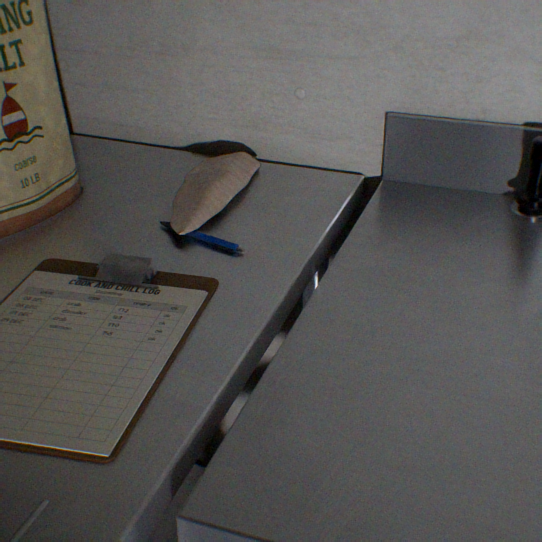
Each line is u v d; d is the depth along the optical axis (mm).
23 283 979
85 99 1375
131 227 1111
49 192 1122
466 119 1171
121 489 700
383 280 988
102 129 1393
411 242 1069
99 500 691
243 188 1217
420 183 1224
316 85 1222
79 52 1335
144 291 961
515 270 1006
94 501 690
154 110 1339
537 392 807
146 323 904
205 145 1339
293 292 994
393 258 1034
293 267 1016
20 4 1041
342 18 1161
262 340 910
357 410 784
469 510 678
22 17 1044
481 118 1163
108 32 1299
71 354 856
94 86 1356
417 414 779
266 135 1291
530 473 714
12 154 1057
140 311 924
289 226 1111
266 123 1281
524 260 1027
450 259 1030
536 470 717
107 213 1148
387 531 660
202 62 1268
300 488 699
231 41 1235
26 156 1077
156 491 703
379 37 1156
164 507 725
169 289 964
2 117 1038
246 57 1239
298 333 894
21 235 1093
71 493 698
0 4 1013
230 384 833
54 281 982
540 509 680
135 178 1249
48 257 1042
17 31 1036
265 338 919
